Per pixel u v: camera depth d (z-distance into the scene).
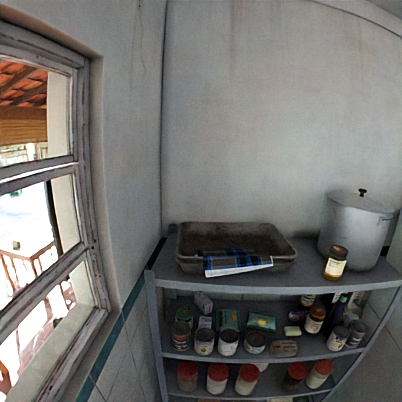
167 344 0.739
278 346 0.698
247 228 0.843
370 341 0.619
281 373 0.895
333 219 0.655
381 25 0.545
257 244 0.773
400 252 0.722
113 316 0.498
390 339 0.643
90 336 0.403
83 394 0.292
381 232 0.557
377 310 0.802
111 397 0.404
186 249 0.725
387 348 0.640
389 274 0.573
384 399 0.485
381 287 0.544
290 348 0.682
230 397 0.786
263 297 0.996
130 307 0.582
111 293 0.503
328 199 0.694
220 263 0.579
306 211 0.851
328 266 0.579
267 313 0.900
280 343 0.711
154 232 0.828
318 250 0.742
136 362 0.614
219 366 0.823
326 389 0.747
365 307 0.905
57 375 0.280
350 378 0.823
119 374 0.472
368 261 0.589
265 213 0.870
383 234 0.564
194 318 0.883
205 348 0.686
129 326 0.569
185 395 0.803
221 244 0.768
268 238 0.819
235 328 0.807
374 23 0.558
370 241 0.568
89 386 0.320
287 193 0.837
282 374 0.888
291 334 0.764
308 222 0.864
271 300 0.998
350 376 0.831
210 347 0.694
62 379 0.284
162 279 0.595
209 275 0.591
